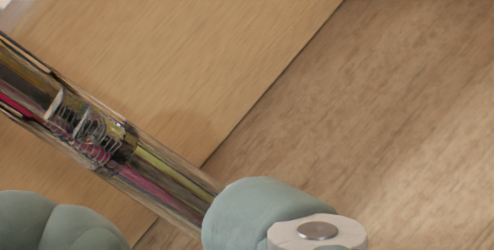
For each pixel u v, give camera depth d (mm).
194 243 290
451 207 230
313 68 297
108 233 126
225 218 147
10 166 271
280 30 296
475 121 239
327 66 293
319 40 303
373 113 267
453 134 242
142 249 306
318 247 128
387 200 246
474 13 261
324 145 274
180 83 287
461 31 261
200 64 288
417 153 247
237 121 305
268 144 292
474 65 250
